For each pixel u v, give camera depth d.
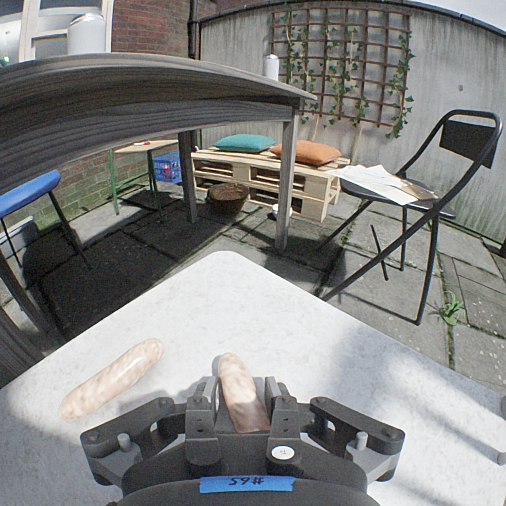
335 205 1.627
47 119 0.361
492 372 0.491
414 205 0.517
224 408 0.144
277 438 0.065
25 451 0.068
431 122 1.277
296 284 0.922
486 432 0.092
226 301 0.236
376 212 1.579
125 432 0.065
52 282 0.830
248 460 0.060
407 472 0.090
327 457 0.059
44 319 0.614
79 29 0.147
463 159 1.259
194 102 0.349
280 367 0.176
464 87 0.959
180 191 1.779
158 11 1.228
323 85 1.570
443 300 0.830
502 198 1.164
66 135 0.182
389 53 1.146
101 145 0.232
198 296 0.240
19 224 1.069
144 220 1.352
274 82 0.462
